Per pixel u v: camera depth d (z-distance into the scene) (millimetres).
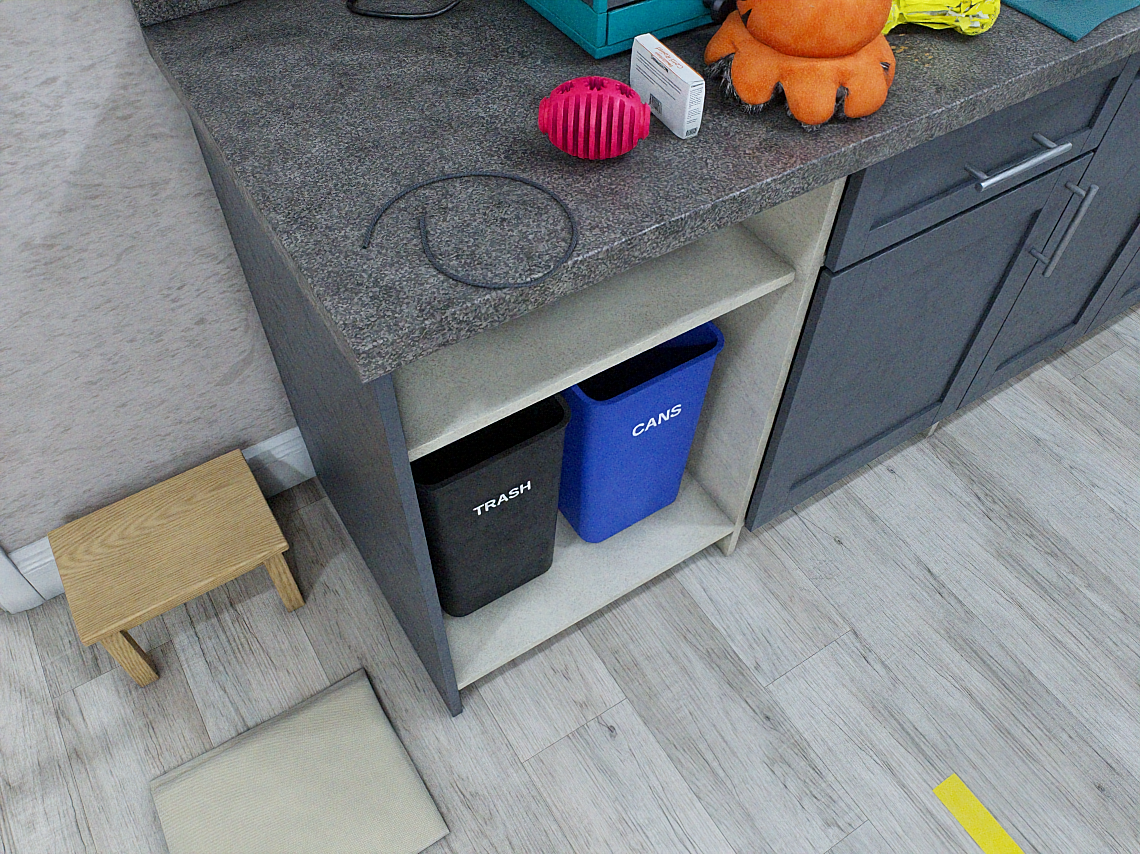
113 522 1423
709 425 1494
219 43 1014
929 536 1681
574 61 996
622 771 1407
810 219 1067
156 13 1031
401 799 1353
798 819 1365
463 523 1229
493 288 766
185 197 1224
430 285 768
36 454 1374
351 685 1467
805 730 1451
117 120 1104
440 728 1446
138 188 1179
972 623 1571
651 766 1413
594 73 981
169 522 1424
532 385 1006
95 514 1432
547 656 1526
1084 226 1483
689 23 1018
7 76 1003
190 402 1474
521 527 1333
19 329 1220
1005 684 1501
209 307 1368
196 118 947
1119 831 1355
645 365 1518
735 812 1370
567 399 1282
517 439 1423
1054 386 1919
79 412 1366
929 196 1121
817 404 1350
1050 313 1689
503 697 1480
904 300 1289
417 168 870
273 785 1366
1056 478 1768
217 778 1370
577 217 826
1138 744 1439
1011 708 1476
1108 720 1464
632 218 826
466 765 1410
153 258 1260
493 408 985
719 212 857
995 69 999
